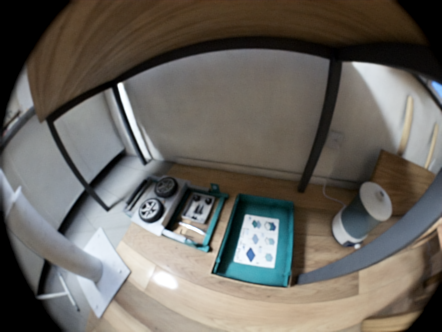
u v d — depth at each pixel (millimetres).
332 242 483
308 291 343
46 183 289
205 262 481
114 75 417
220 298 365
